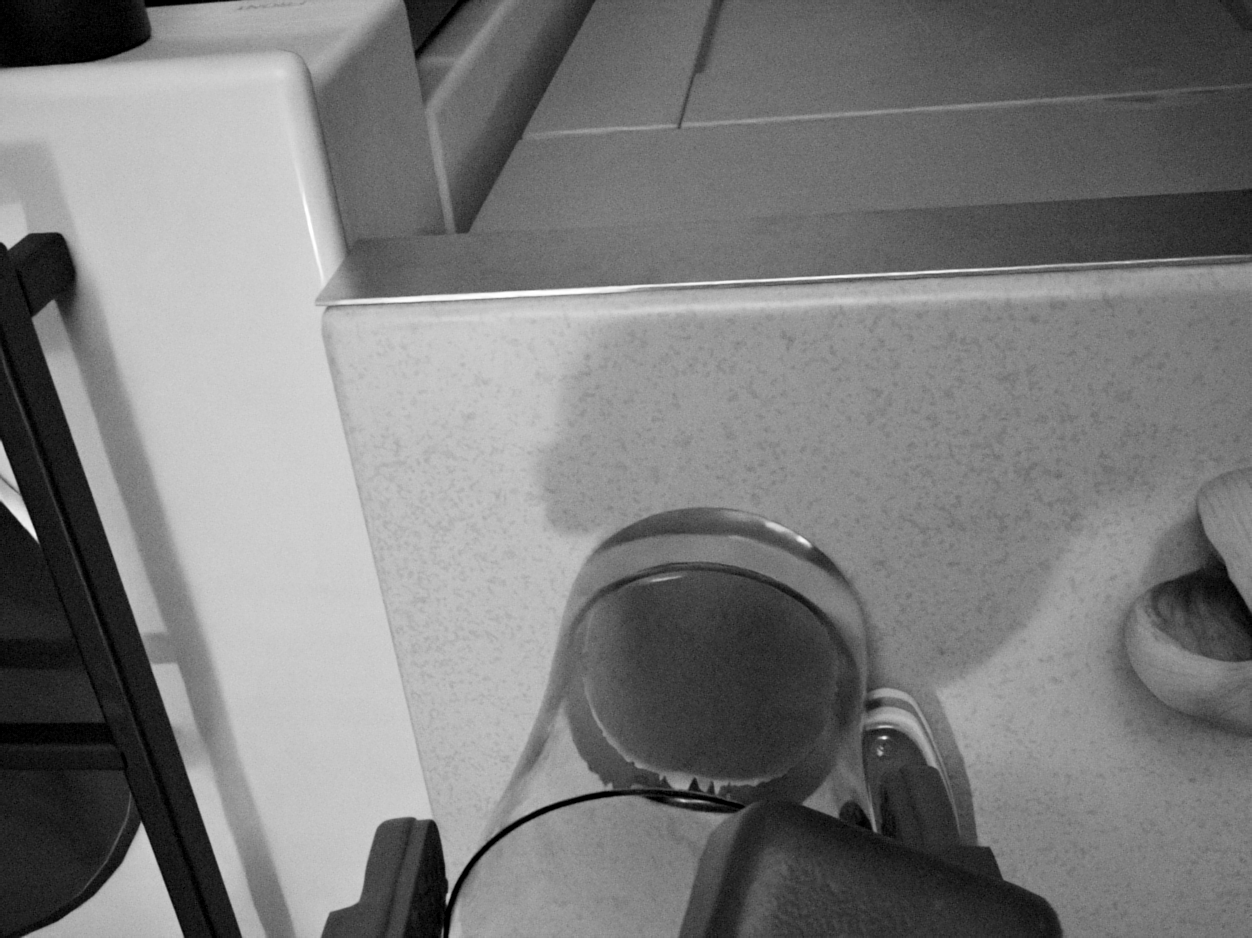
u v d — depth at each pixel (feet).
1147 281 0.909
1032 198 1.269
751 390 0.979
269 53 1.012
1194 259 0.908
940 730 1.110
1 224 1.091
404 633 1.127
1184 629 0.929
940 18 1.873
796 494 1.017
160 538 1.226
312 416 1.144
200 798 1.383
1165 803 1.119
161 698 1.217
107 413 1.167
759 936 0.308
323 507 1.189
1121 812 1.129
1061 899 1.184
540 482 1.039
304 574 1.227
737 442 1.001
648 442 1.010
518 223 1.352
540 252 1.031
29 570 1.256
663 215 1.330
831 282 0.948
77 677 1.314
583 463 1.026
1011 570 1.027
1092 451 0.971
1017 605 1.042
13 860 1.454
